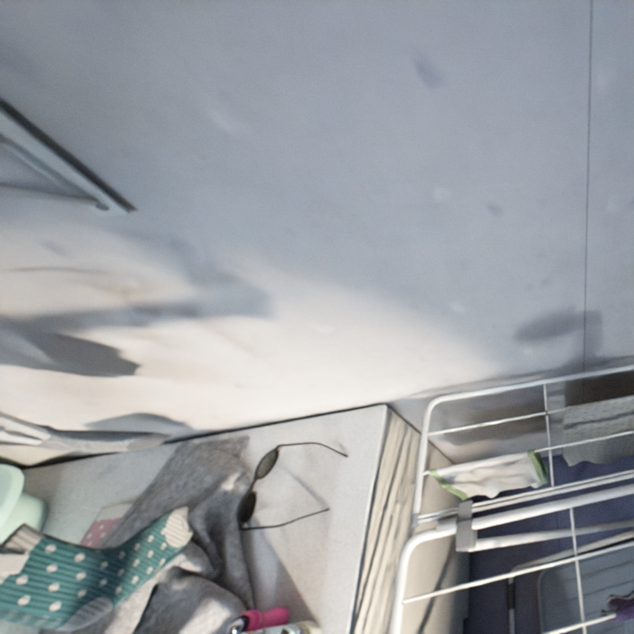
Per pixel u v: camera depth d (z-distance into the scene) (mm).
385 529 763
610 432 1008
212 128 346
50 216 375
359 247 489
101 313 481
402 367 743
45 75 293
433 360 748
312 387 728
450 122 389
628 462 1565
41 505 666
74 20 273
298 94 340
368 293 559
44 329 481
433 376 798
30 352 506
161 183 374
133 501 692
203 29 292
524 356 817
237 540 647
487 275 586
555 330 760
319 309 563
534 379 919
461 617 1165
